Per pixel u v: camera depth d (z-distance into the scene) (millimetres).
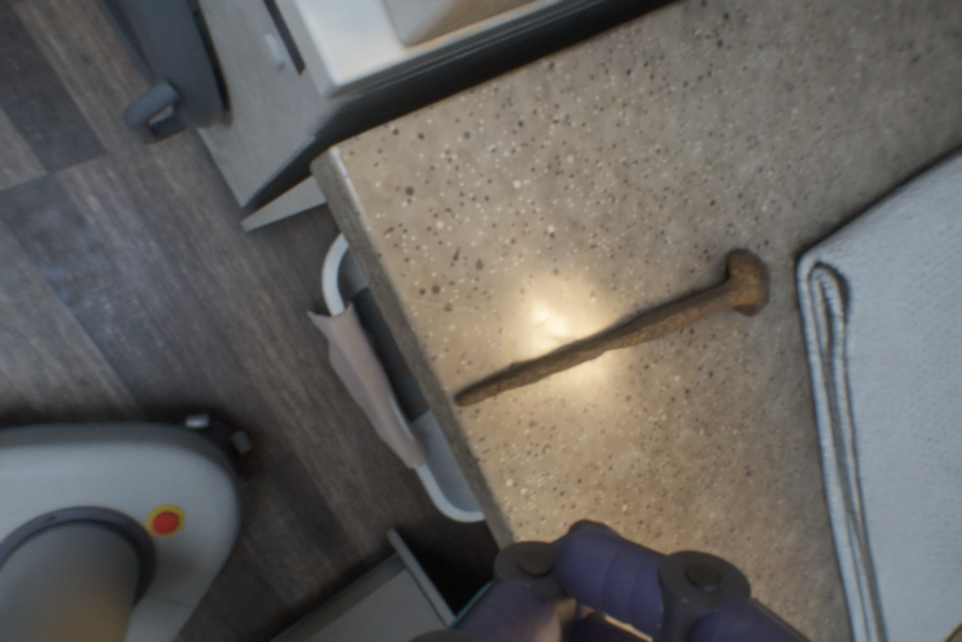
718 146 245
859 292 259
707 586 64
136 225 921
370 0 200
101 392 939
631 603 68
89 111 870
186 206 949
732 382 275
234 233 989
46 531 697
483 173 197
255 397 1052
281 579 1133
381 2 202
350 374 949
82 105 865
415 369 226
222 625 1096
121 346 941
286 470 1101
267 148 478
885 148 298
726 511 290
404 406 1089
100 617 580
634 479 256
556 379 226
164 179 928
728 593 63
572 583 72
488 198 200
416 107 466
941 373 326
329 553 1170
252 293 1019
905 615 350
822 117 272
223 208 974
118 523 742
